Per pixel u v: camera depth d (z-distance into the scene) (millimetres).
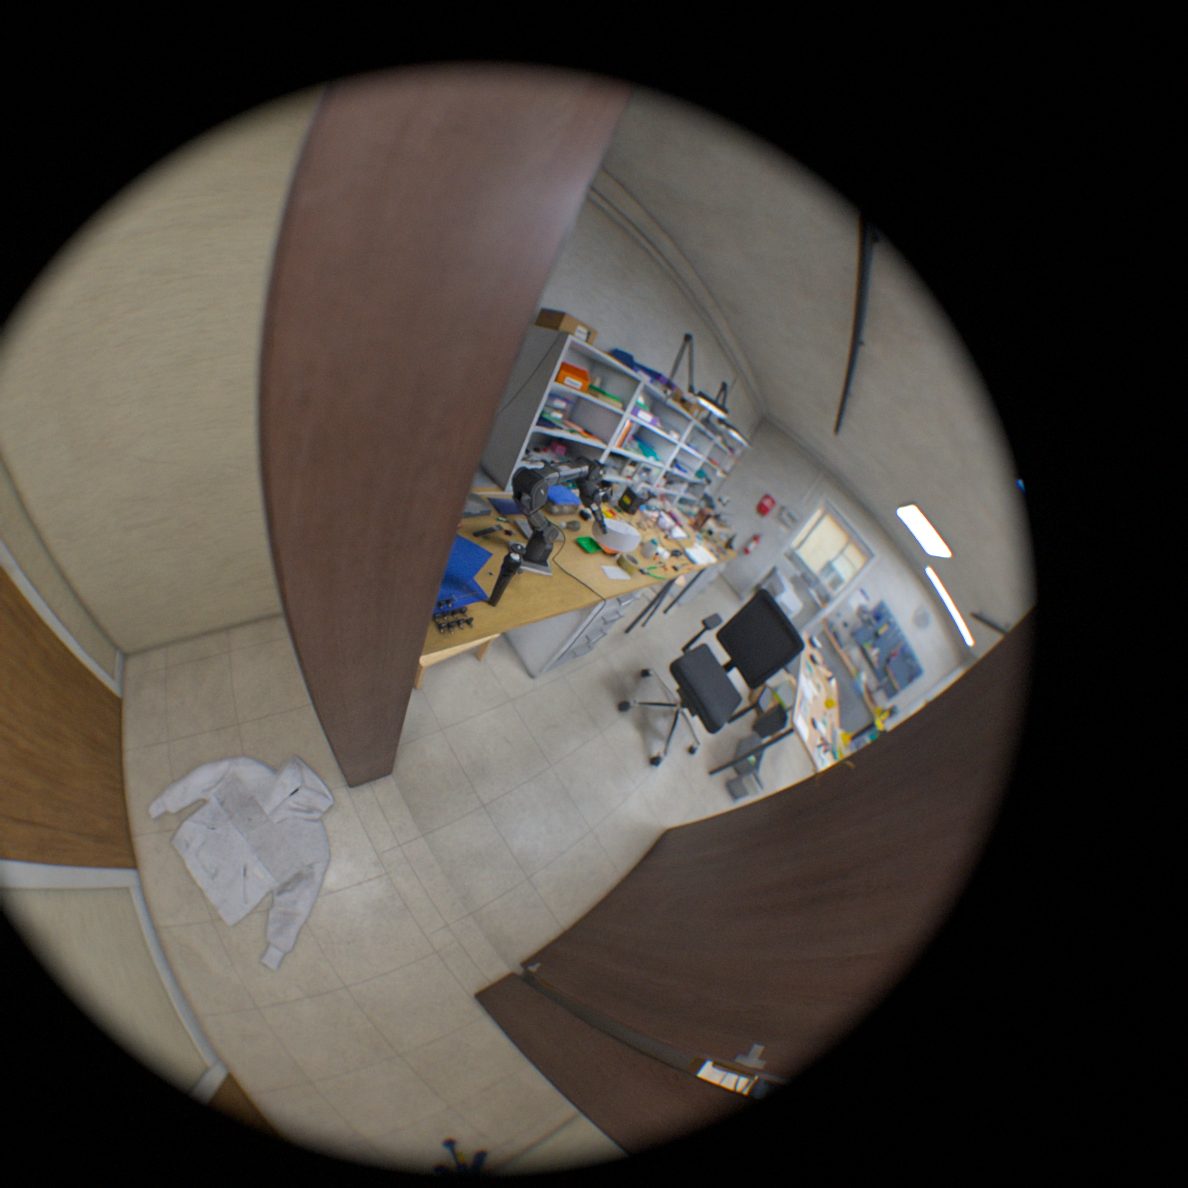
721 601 3382
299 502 213
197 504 821
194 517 846
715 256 558
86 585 617
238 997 324
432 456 245
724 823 929
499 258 119
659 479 2009
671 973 356
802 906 256
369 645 415
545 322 979
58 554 447
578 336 1006
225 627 1318
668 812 1386
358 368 155
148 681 966
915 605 1305
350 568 296
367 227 75
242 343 519
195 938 416
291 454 179
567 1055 223
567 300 989
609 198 462
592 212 547
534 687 1709
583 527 1466
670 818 1362
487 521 1222
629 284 942
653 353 1416
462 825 1142
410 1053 367
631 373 1120
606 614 1450
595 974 512
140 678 950
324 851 886
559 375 1031
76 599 590
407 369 172
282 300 92
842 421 1043
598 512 1007
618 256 780
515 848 1124
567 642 1467
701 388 1841
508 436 1321
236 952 463
